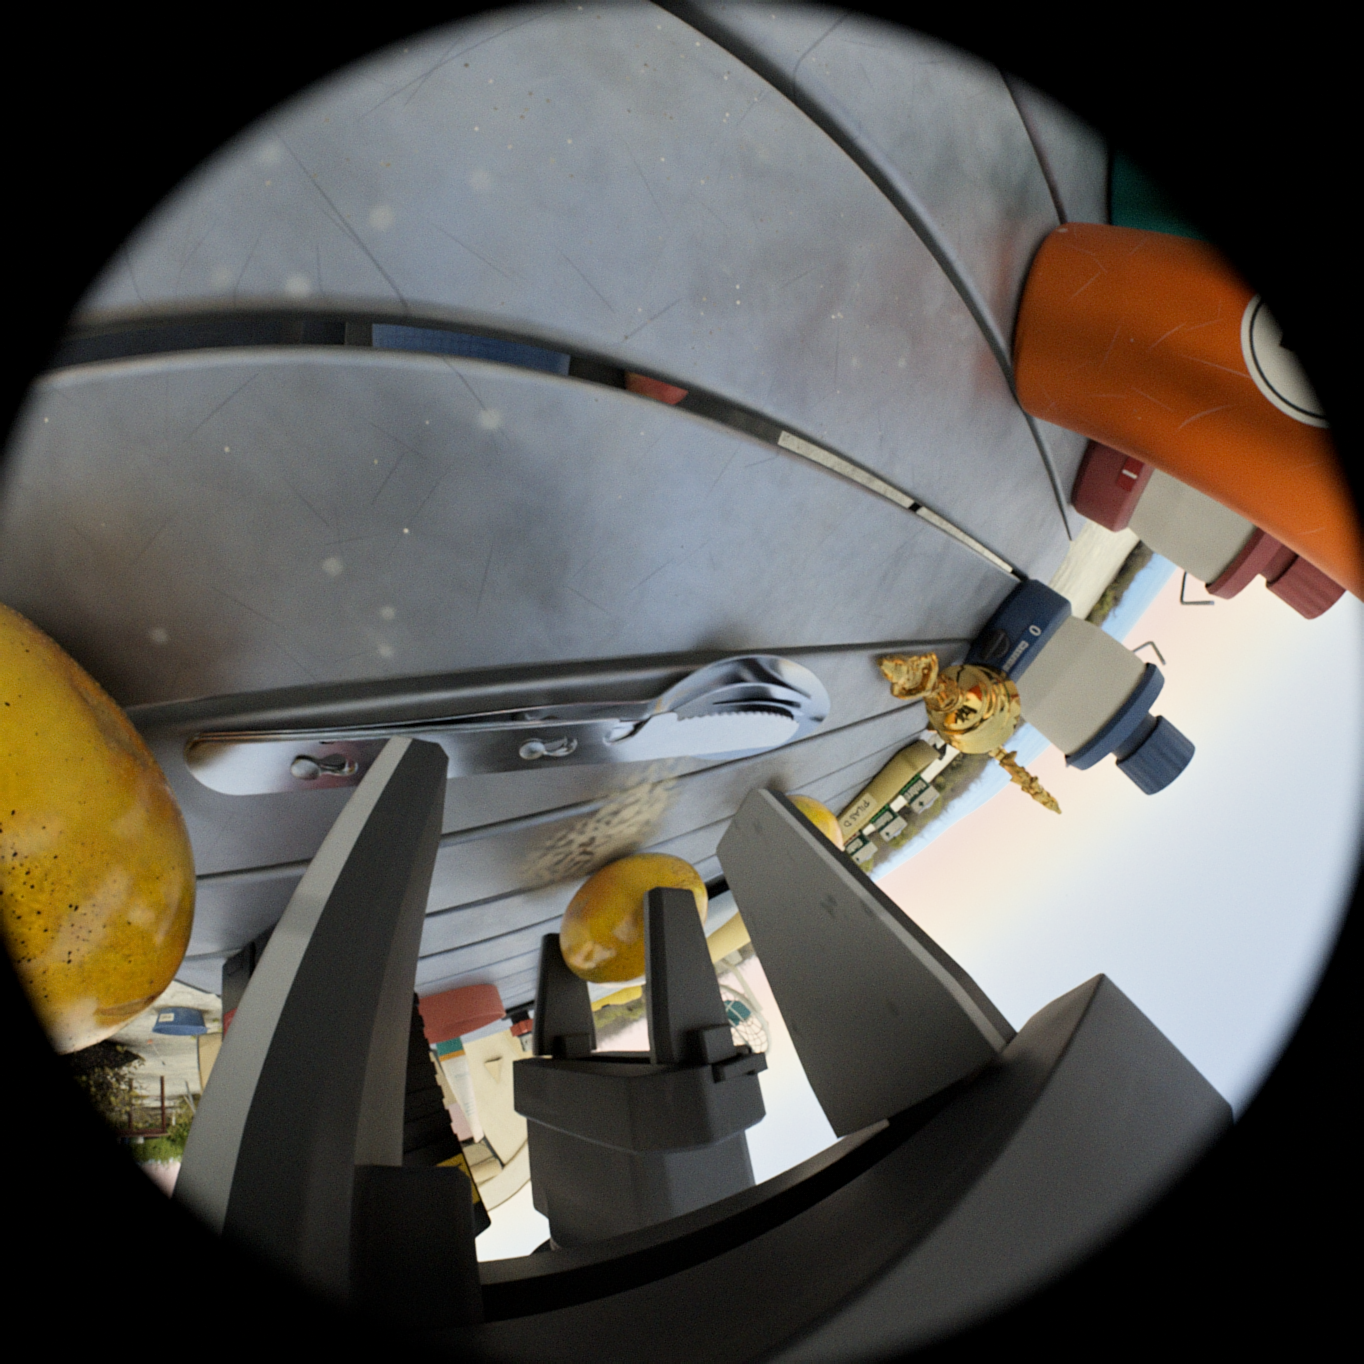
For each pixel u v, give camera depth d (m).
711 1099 0.078
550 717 0.095
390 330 0.173
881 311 0.059
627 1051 0.142
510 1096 1.928
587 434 0.056
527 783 0.108
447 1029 0.271
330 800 0.075
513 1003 0.371
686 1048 0.094
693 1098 0.077
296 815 0.072
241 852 0.068
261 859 0.073
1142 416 0.056
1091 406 0.069
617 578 0.078
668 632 0.096
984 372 0.082
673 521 0.075
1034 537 0.197
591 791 0.128
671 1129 0.072
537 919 0.193
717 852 0.084
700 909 0.150
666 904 0.129
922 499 0.111
